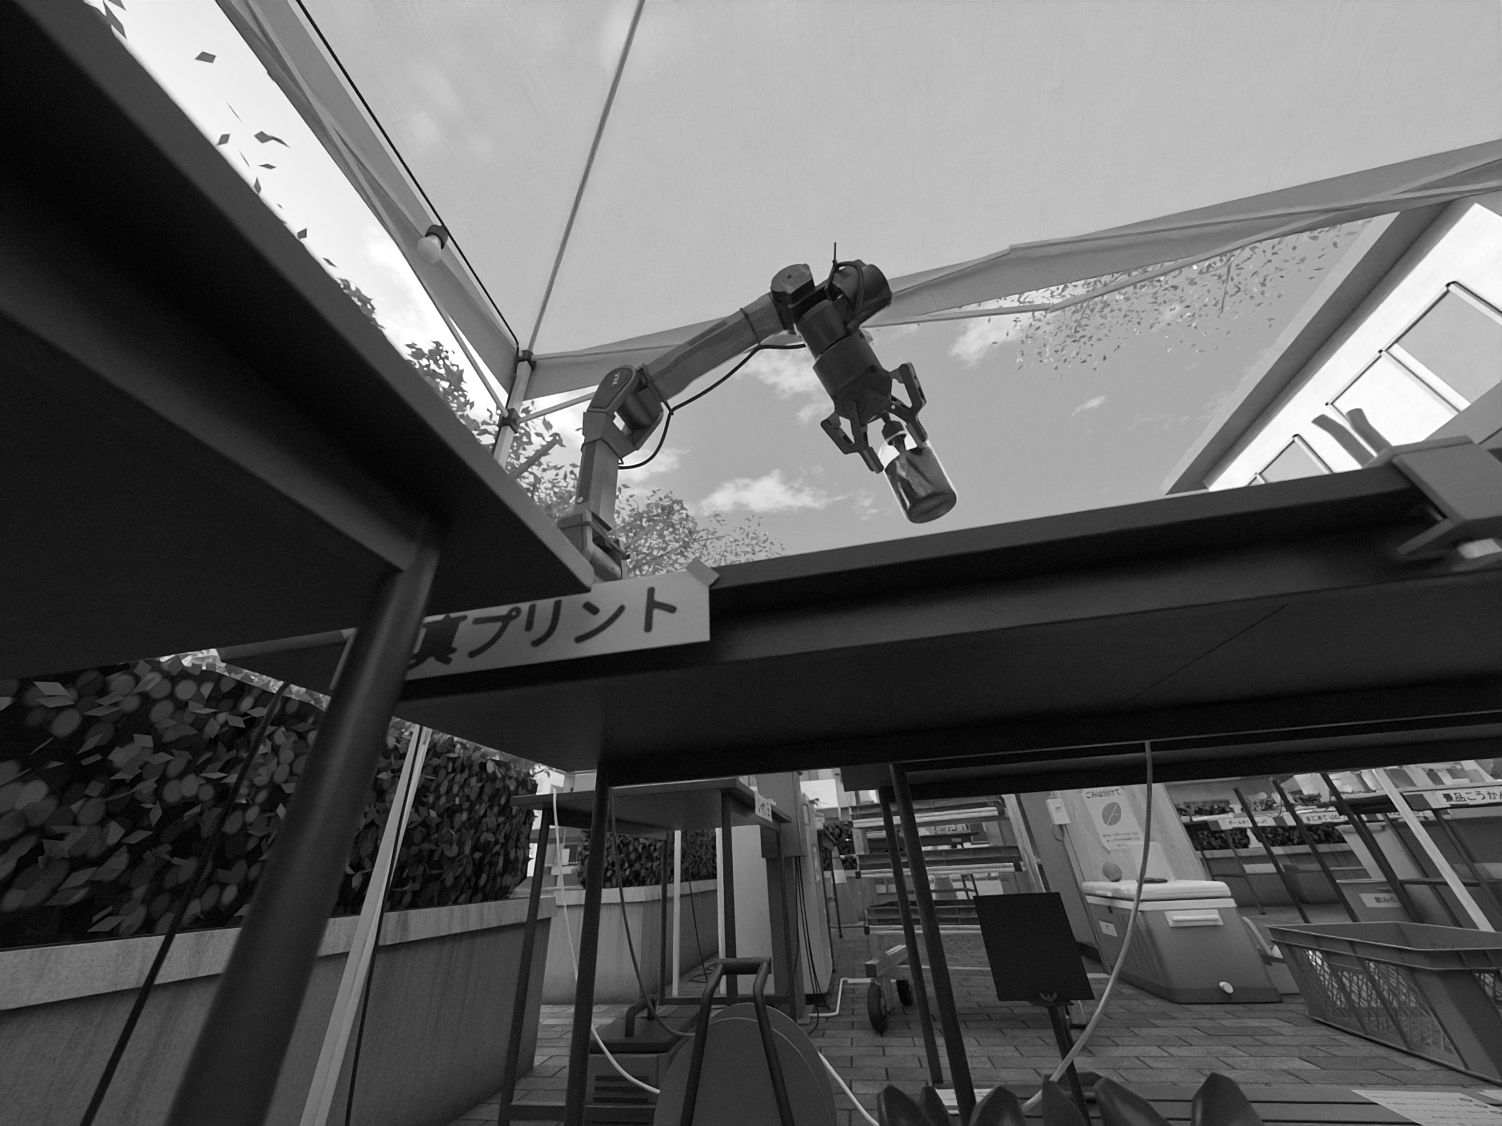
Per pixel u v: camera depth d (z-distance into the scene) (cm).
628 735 70.6
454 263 136.0
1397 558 31.2
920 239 141.9
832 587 36.0
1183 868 249.8
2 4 11.1
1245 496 31.0
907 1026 178.0
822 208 138.3
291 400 20.2
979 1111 31.8
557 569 32.2
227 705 96.5
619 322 157.8
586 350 155.6
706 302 153.6
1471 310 555.3
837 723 70.4
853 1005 208.3
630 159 134.8
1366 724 76.5
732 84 124.9
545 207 138.1
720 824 208.9
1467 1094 84.4
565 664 39.7
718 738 74.8
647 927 252.7
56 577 30.2
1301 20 114.5
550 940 251.8
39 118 12.7
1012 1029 168.8
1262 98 122.2
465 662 36.5
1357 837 333.6
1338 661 56.9
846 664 49.9
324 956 101.3
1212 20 114.6
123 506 25.1
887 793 129.2
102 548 28.0
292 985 16.7
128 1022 36.1
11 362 18.3
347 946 104.8
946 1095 94.0
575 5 113.6
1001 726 75.9
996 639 46.1
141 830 80.5
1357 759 113.2
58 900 72.1
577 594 35.1
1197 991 186.1
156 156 13.4
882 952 202.8
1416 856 304.4
